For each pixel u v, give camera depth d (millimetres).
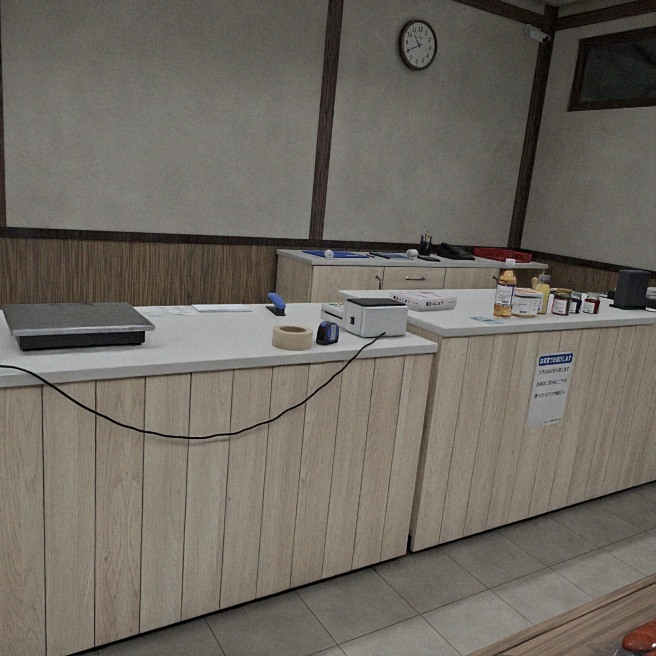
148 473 1556
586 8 4296
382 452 1962
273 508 1789
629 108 4057
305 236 3890
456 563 2165
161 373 1497
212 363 1562
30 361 1413
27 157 2985
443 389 2037
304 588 1954
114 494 1522
